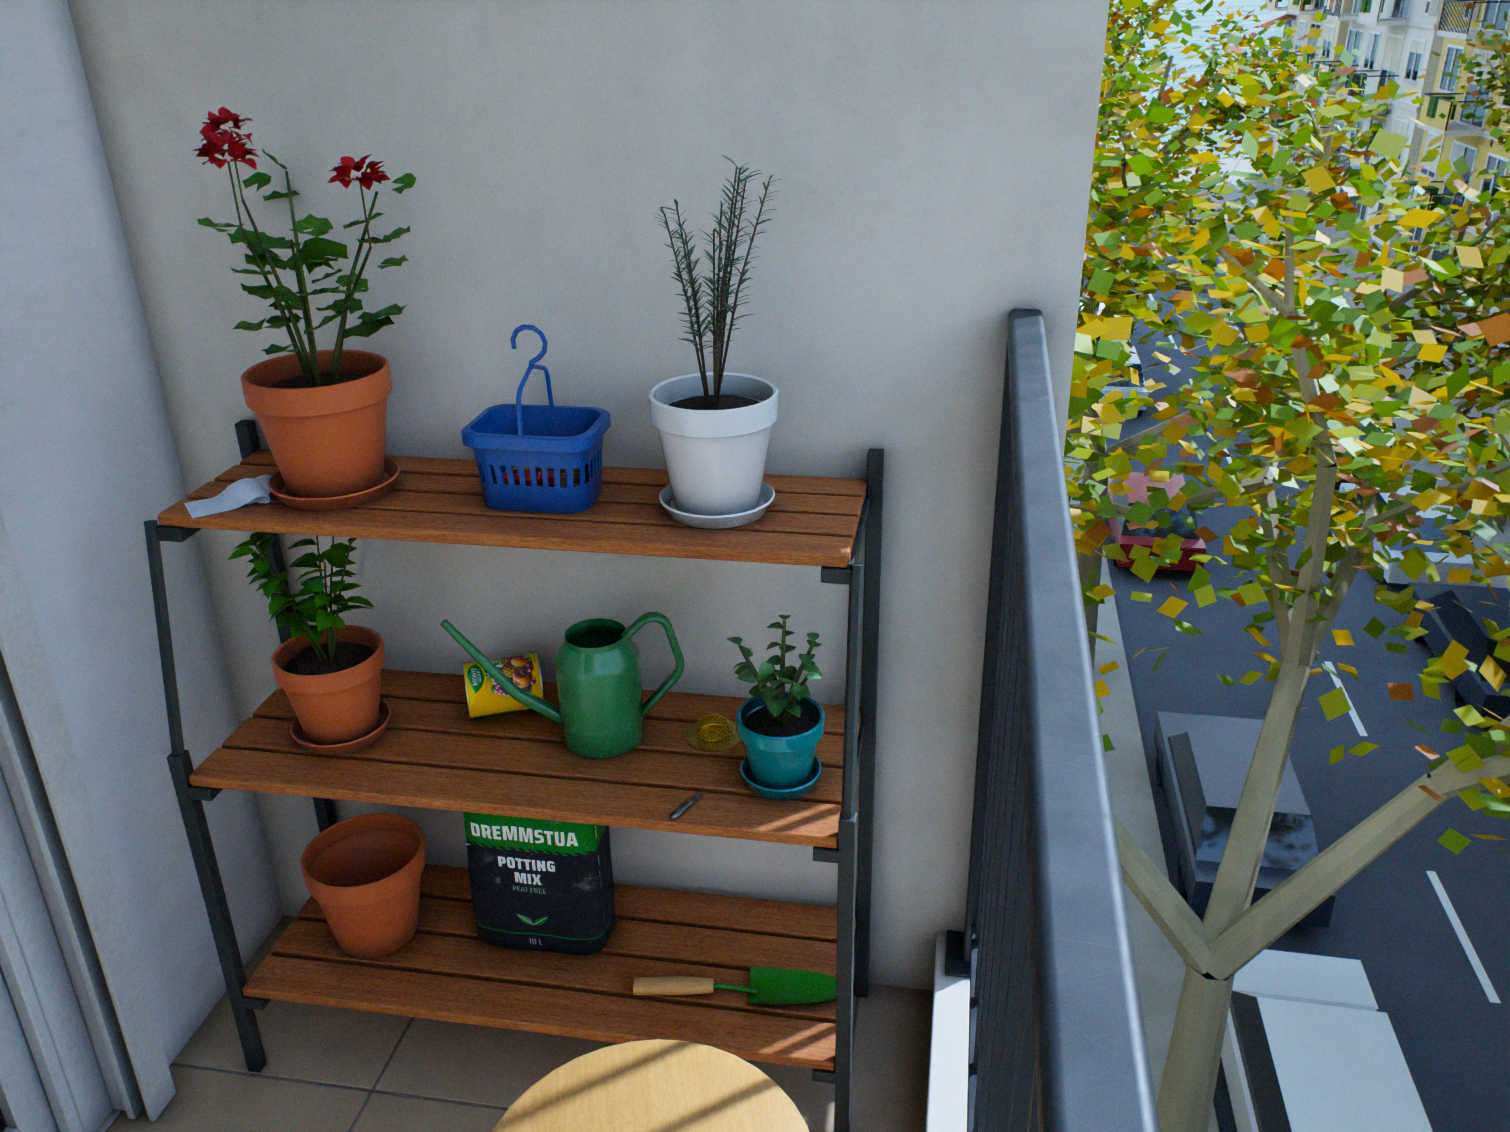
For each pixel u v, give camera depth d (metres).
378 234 1.543
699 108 1.409
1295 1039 13.183
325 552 1.563
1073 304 1.428
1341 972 14.833
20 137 1.427
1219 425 11.160
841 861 1.442
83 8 1.488
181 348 1.662
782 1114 1.173
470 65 1.434
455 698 1.731
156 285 1.628
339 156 1.509
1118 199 15.999
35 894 1.562
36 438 1.476
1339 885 10.211
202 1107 1.741
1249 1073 13.400
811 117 1.392
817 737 1.477
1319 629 11.245
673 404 1.435
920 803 1.765
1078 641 0.719
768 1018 1.657
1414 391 10.559
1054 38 1.315
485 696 1.646
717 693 1.746
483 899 1.752
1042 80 1.334
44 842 1.517
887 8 1.331
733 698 1.718
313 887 1.703
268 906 2.043
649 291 1.512
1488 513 9.668
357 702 1.593
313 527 1.450
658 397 1.431
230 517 1.470
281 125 1.505
